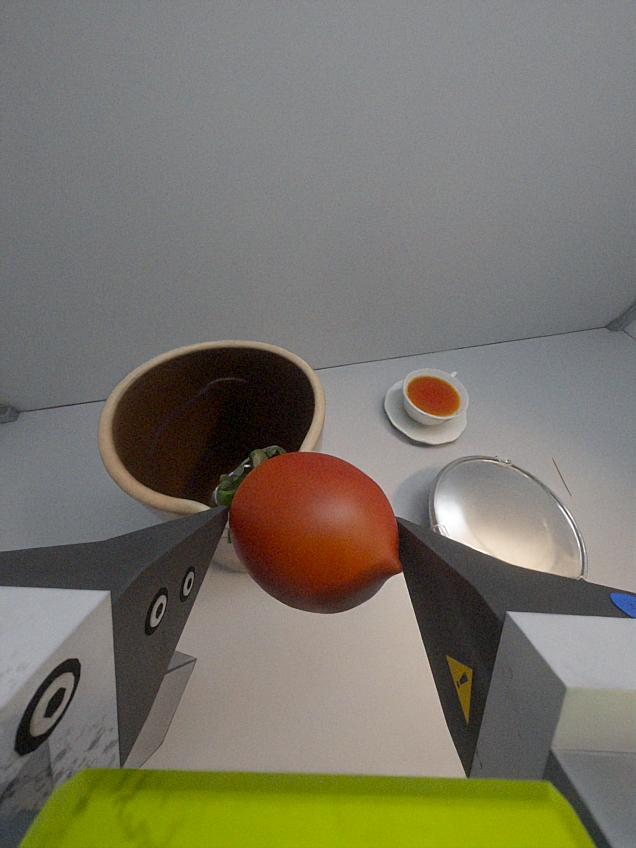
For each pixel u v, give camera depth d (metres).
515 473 0.359
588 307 0.600
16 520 0.337
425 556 0.076
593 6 0.248
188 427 0.268
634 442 0.475
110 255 0.297
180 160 0.254
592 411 0.511
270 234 0.322
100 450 0.159
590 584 0.059
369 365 0.542
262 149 0.263
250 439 0.350
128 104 0.222
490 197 0.356
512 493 0.341
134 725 0.053
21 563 0.051
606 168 0.367
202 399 0.259
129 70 0.209
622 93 0.305
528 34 0.250
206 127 0.242
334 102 0.251
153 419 0.220
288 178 0.285
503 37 0.248
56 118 0.218
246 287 0.364
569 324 0.632
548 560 0.297
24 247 0.274
